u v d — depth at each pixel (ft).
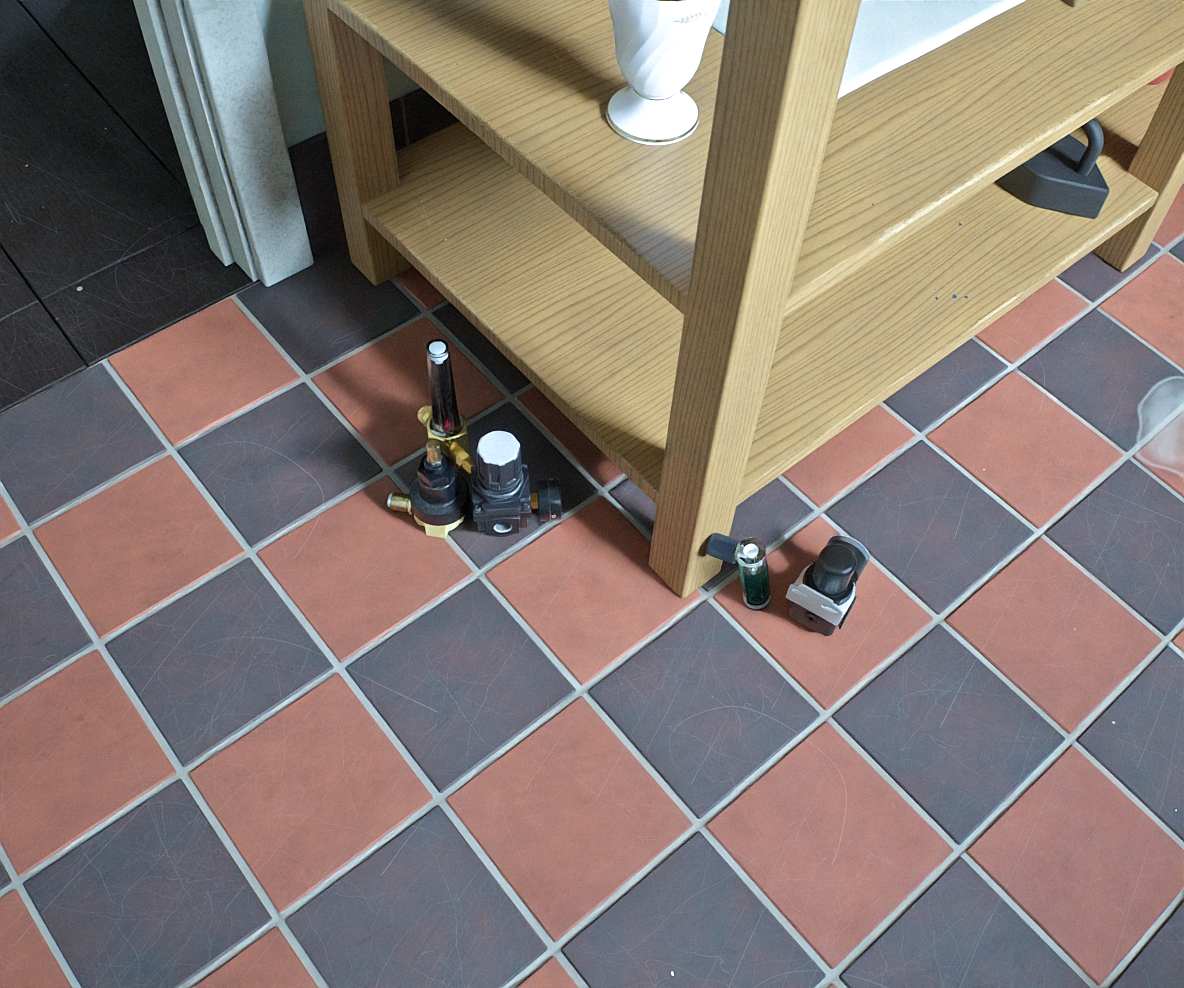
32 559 3.447
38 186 4.402
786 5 1.856
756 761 3.164
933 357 3.539
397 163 3.953
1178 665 3.386
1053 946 2.910
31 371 3.869
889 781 3.156
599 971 2.835
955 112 2.970
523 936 2.878
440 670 3.288
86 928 2.837
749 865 2.999
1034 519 3.670
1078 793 3.144
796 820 3.073
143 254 4.204
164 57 3.459
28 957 2.783
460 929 2.882
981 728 3.247
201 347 3.955
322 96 3.600
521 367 3.491
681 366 2.721
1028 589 3.518
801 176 2.196
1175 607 3.500
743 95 2.053
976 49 3.140
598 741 3.181
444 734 3.177
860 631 3.412
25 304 4.042
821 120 2.106
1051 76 3.086
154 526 3.532
